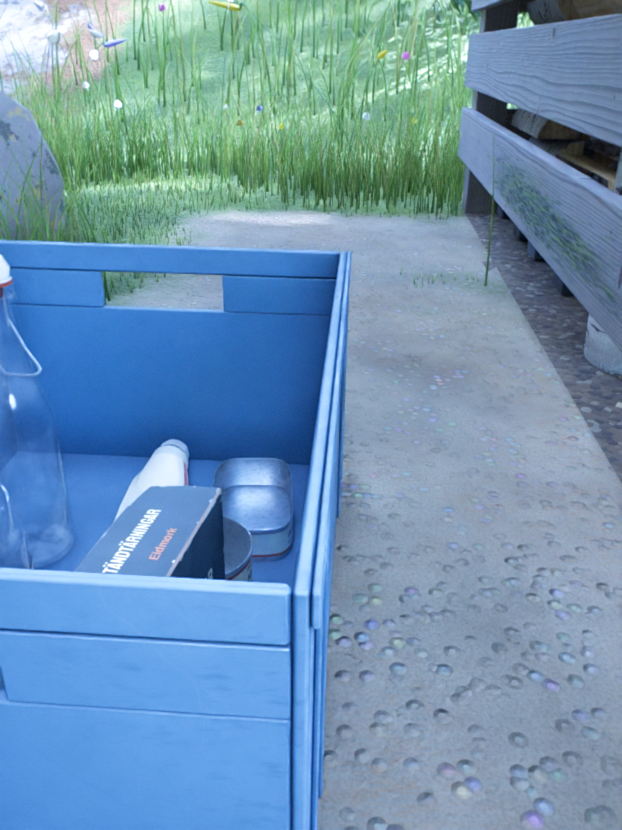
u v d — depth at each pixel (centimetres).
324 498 27.0
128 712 24.9
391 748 41.5
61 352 64.8
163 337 63.6
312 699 26.7
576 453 72.4
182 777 26.1
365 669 46.8
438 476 68.1
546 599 53.0
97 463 67.6
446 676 46.4
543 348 98.1
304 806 26.4
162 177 212.3
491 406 81.6
